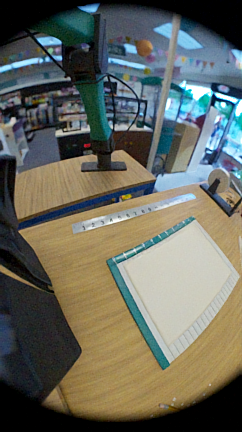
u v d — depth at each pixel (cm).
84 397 8.1
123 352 14.1
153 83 110.8
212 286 20.8
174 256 25.9
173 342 14.4
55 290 20.1
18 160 221.4
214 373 9.1
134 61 316.5
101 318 17.8
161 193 41.9
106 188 42.0
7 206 10.2
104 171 49.4
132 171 51.1
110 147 41.5
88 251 26.4
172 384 9.5
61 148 111.3
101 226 31.1
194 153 219.8
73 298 19.6
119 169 49.8
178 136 187.5
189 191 44.8
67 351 9.8
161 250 26.9
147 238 29.7
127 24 103.1
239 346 11.2
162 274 23.2
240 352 10.2
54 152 274.3
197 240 29.0
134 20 89.2
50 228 29.3
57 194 38.5
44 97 398.0
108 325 17.1
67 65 15.7
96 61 14.9
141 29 114.6
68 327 15.5
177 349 13.6
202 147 216.1
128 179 46.7
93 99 24.1
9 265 9.8
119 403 7.7
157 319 17.4
